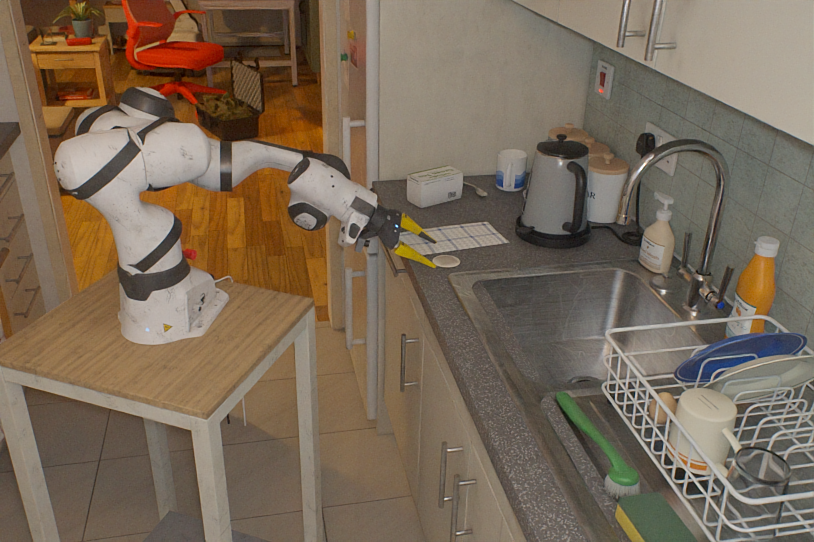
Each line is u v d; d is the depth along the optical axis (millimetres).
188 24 6702
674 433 1114
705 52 1059
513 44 2059
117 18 7325
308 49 6806
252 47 7896
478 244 1803
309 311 1570
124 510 2268
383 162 2138
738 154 1524
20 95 2513
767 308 1354
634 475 1081
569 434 1207
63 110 4468
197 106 5400
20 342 1419
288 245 3850
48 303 2875
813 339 1360
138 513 2259
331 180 1597
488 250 1780
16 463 1493
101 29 7602
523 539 1203
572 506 1068
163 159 1299
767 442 1204
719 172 1412
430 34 2002
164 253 1366
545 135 2200
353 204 1608
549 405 1271
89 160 1244
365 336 2461
